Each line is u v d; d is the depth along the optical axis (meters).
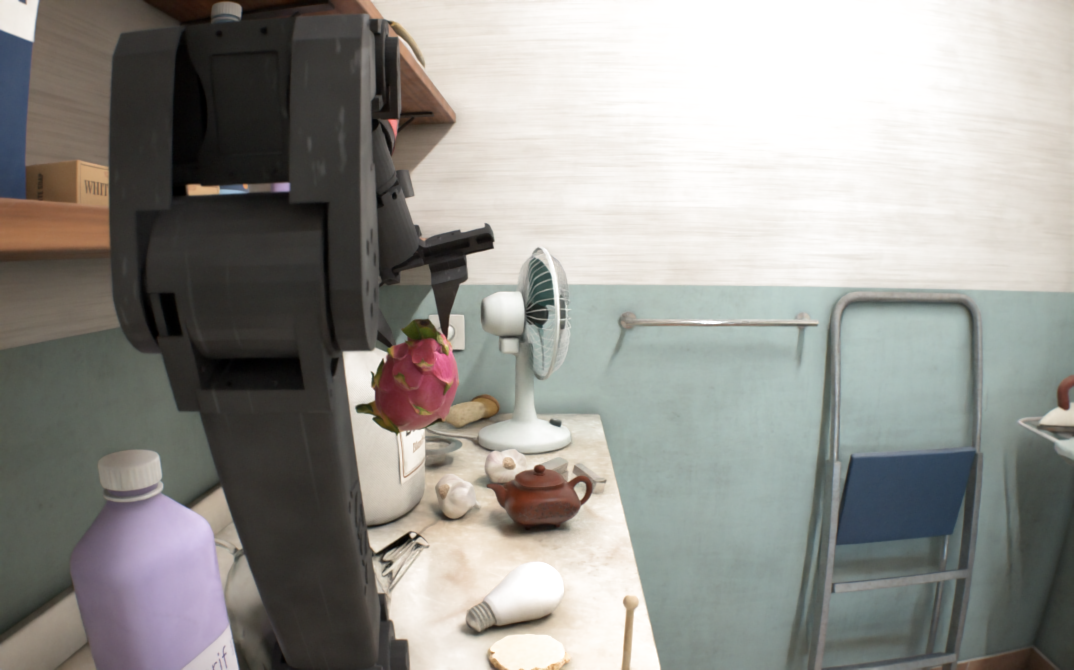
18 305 0.459
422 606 0.623
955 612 1.285
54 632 0.451
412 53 1.040
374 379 0.552
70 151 0.516
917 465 1.284
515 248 1.418
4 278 0.442
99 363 0.572
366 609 0.286
